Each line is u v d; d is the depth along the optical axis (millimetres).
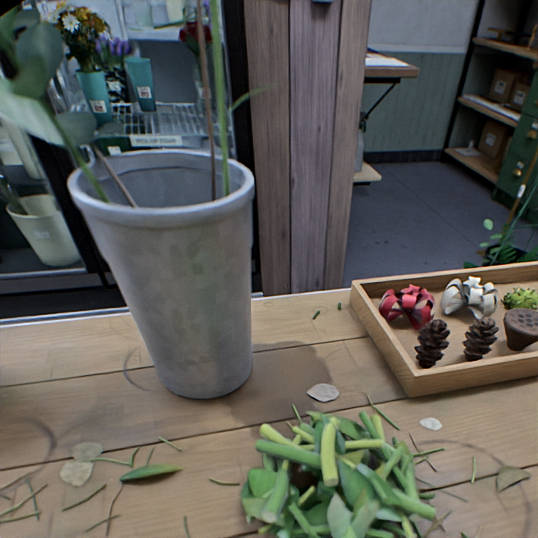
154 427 415
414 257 2690
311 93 1566
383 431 427
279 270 2085
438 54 3443
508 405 463
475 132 4000
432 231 2978
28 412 420
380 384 475
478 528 357
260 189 1769
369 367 495
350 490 329
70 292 1873
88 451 387
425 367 481
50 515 345
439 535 351
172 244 296
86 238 1690
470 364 452
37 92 221
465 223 3105
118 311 1995
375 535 321
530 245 2900
